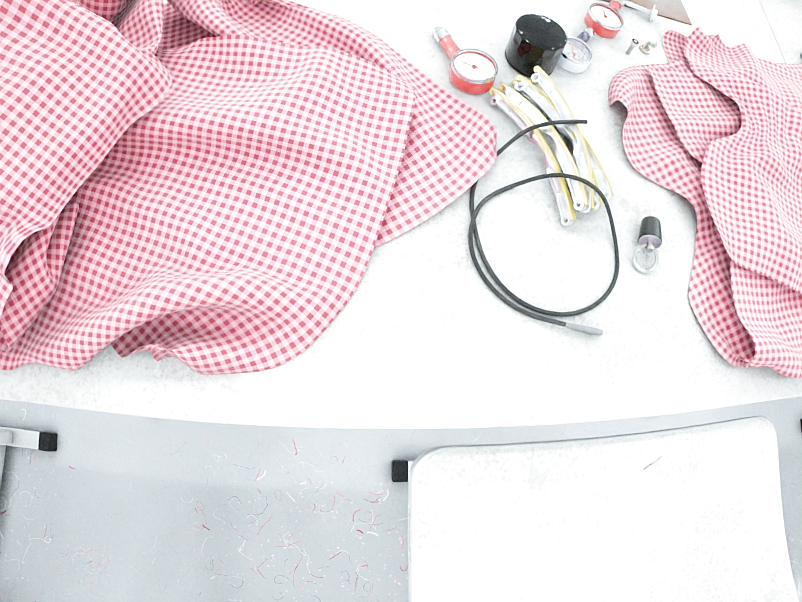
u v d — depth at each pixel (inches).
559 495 20.44
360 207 20.97
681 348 21.17
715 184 22.03
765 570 19.83
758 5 30.23
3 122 14.72
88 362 18.68
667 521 20.33
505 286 20.99
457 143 22.76
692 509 20.56
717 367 21.08
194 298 17.68
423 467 20.38
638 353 20.91
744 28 29.11
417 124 22.44
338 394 19.40
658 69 25.42
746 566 19.83
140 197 19.97
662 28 27.57
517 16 26.05
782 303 21.42
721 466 21.27
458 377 19.98
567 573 19.41
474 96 23.89
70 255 18.89
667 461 21.18
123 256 19.62
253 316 19.32
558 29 22.69
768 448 21.72
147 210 19.81
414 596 18.73
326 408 19.21
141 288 17.86
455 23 25.35
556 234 22.13
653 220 21.68
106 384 18.52
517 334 20.68
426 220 21.74
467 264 21.34
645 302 21.63
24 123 15.13
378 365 19.85
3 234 15.17
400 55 24.07
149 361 19.01
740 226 21.31
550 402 20.00
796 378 21.34
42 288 16.94
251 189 20.79
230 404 18.89
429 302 20.74
